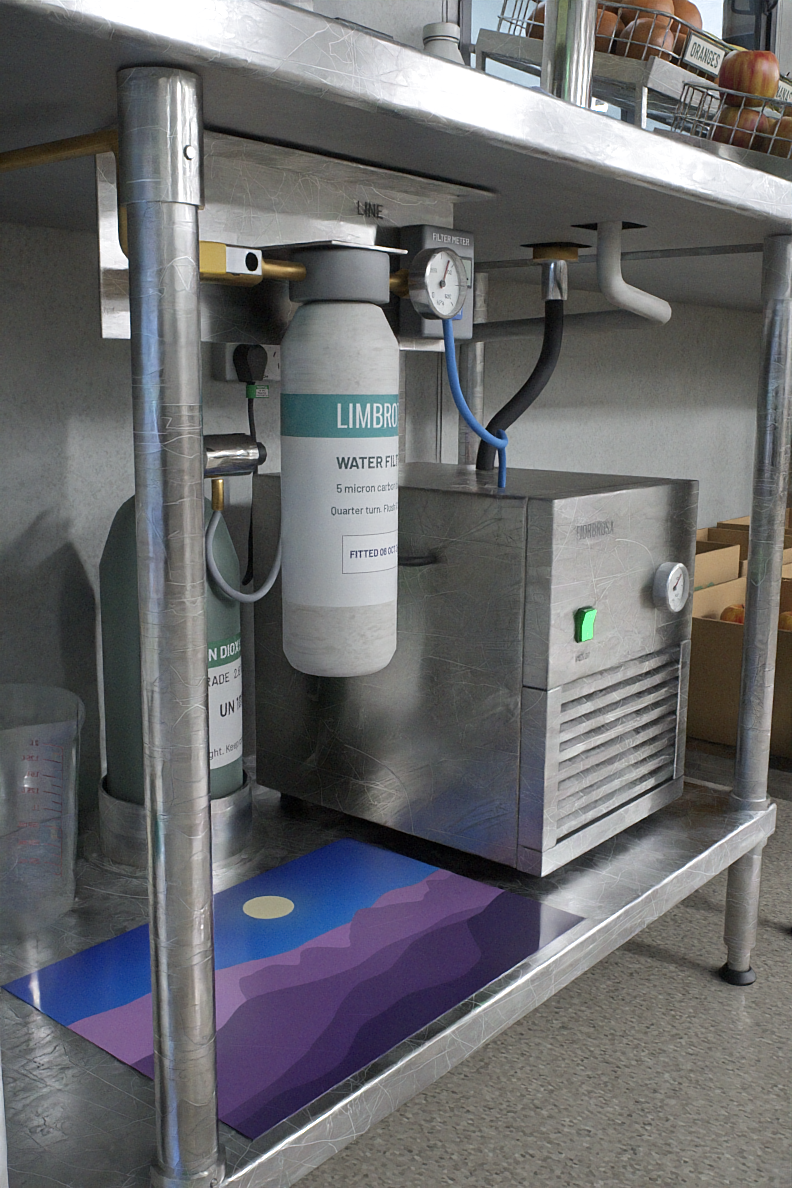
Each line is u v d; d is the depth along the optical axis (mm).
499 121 751
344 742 1264
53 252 1247
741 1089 1174
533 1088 1174
